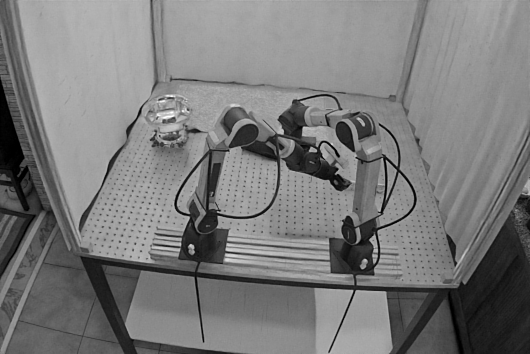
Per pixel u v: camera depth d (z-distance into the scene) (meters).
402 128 1.799
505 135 1.013
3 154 2.128
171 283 1.871
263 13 1.777
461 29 1.292
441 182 1.423
